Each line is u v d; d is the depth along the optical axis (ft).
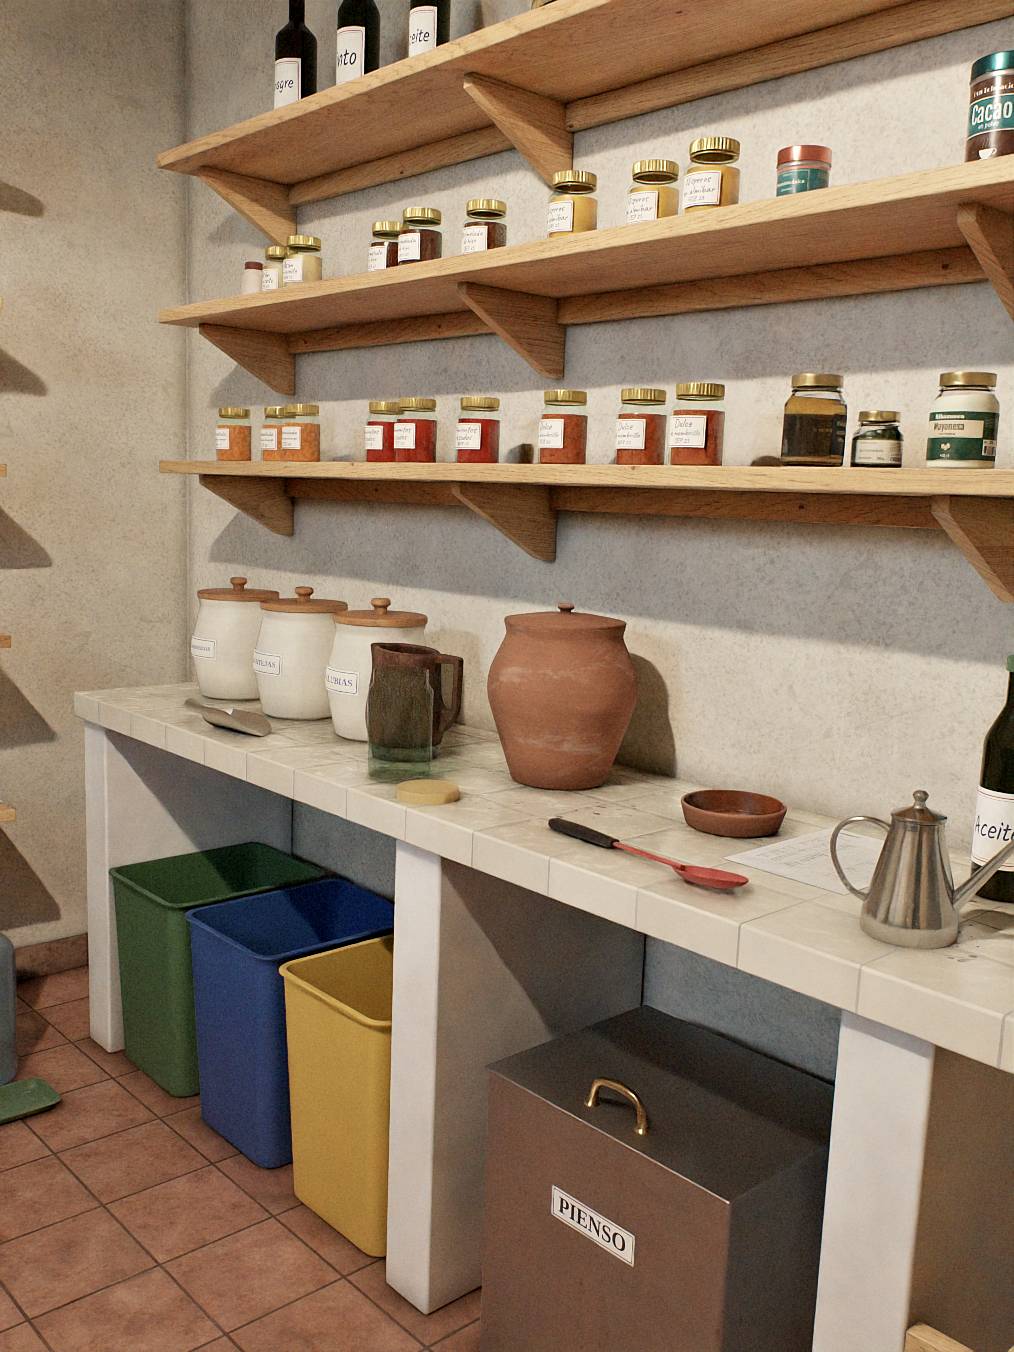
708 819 5.144
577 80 5.976
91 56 8.811
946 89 4.891
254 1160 6.977
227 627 7.814
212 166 7.857
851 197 4.262
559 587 6.749
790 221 4.511
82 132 8.845
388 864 8.156
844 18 5.088
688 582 6.071
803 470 4.495
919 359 5.069
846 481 4.365
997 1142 4.092
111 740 7.948
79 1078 7.912
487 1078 5.797
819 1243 4.842
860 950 3.893
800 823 5.415
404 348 7.599
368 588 8.079
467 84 5.938
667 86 5.836
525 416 6.843
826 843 5.099
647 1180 4.653
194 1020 7.635
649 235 4.946
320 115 6.692
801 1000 5.762
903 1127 3.767
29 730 9.206
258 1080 6.836
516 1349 5.322
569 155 6.396
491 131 6.762
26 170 8.622
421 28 6.399
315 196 8.056
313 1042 6.330
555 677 5.638
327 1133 6.331
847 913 4.242
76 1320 5.634
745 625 5.833
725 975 6.091
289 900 7.779
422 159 7.218
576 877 4.662
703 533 5.977
